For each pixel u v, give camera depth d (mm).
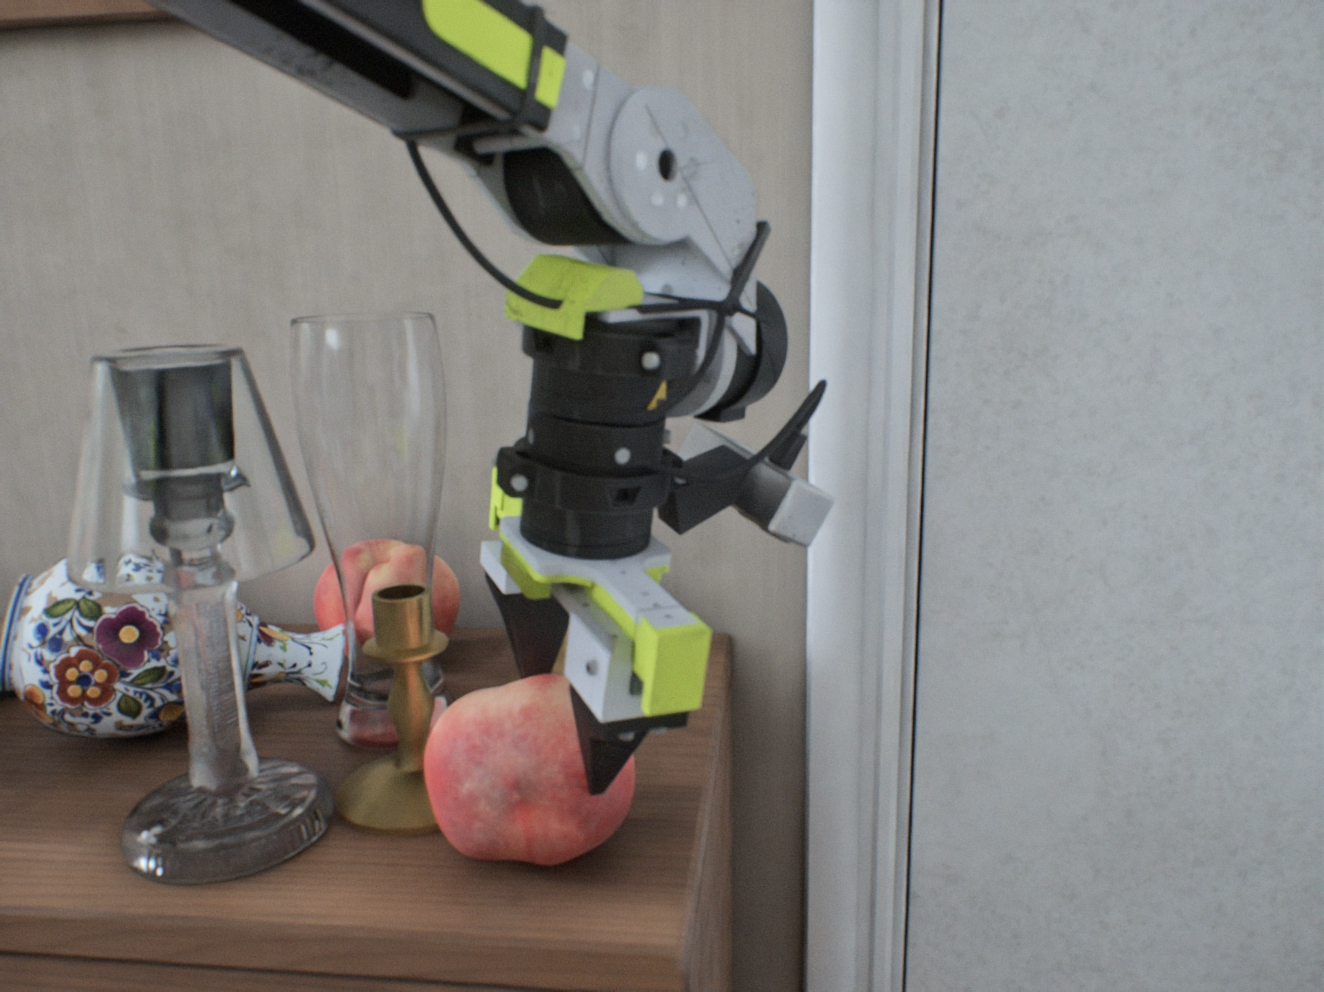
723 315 408
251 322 748
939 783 767
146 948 449
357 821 508
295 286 737
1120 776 748
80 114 728
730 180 410
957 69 653
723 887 677
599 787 442
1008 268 677
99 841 504
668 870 470
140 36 710
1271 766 733
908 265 670
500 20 317
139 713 576
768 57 663
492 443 746
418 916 442
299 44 332
